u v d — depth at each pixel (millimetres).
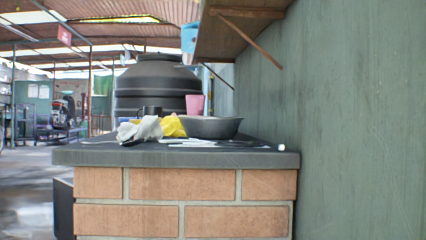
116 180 927
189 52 5383
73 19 7723
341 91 709
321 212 795
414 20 470
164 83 3633
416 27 466
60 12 7203
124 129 1184
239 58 2014
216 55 2041
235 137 1479
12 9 7071
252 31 1417
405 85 494
